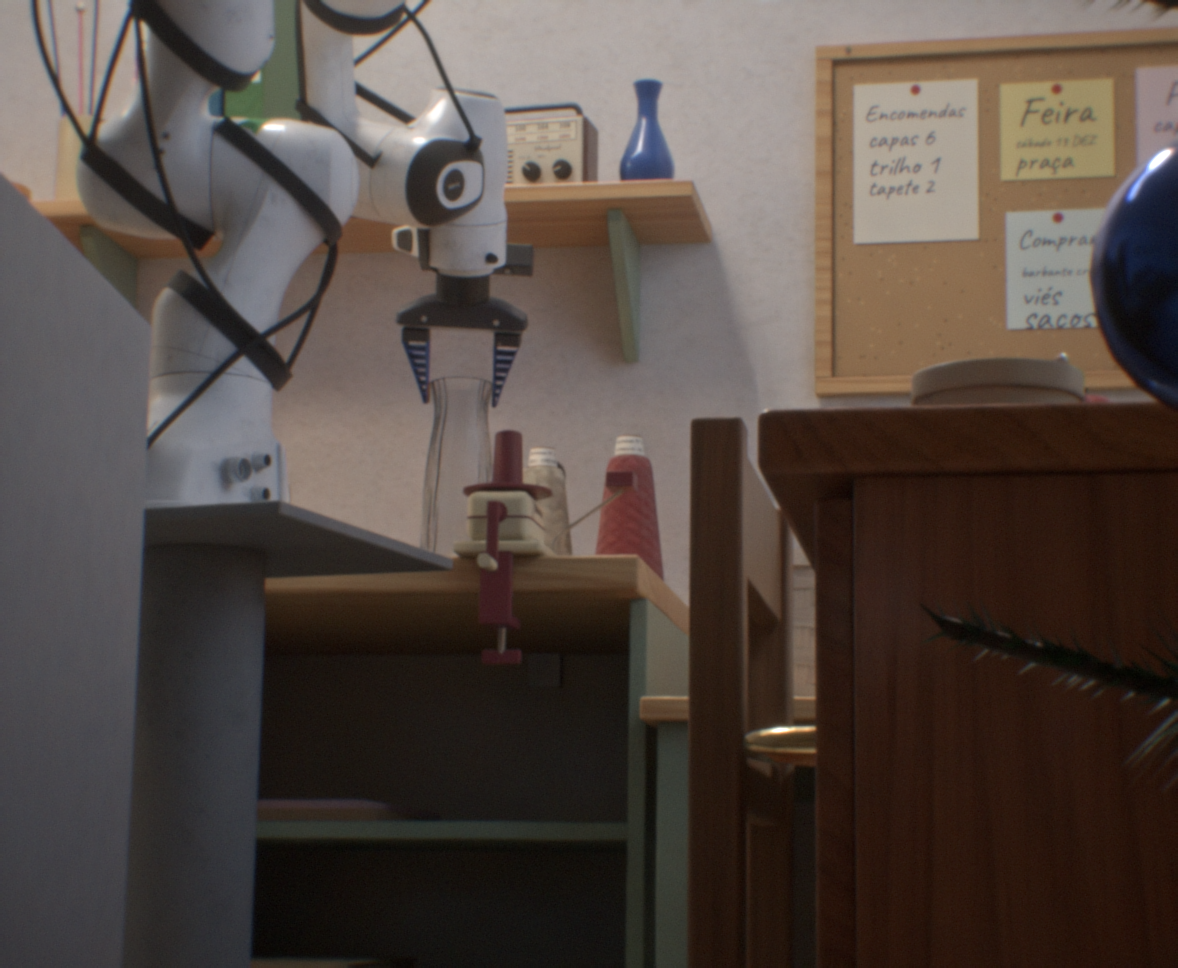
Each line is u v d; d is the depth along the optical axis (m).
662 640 2.567
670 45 3.126
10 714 1.062
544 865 2.954
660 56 3.126
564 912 2.941
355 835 2.562
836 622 1.043
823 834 1.029
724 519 1.534
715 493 1.537
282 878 3.005
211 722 2.141
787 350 3.034
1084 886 0.988
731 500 1.535
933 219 3.017
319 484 3.105
